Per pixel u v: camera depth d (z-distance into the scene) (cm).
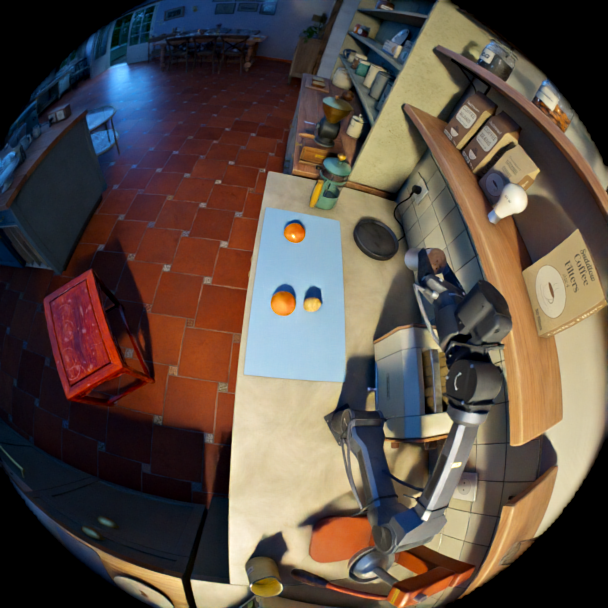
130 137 216.1
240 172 218.9
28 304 124.1
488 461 42.4
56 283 138.1
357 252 89.0
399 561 34.2
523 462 32.2
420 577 21.5
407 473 61.0
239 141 240.5
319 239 87.0
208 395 139.8
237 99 288.0
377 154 91.5
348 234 91.6
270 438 58.8
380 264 89.3
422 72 54.8
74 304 93.7
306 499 53.6
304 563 44.4
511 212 35.5
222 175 212.8
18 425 86.2
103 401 109.2
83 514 47.4
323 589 40.1
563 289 27.2
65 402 110.9
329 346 72.1
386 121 76.7
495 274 34.7
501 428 42.3
